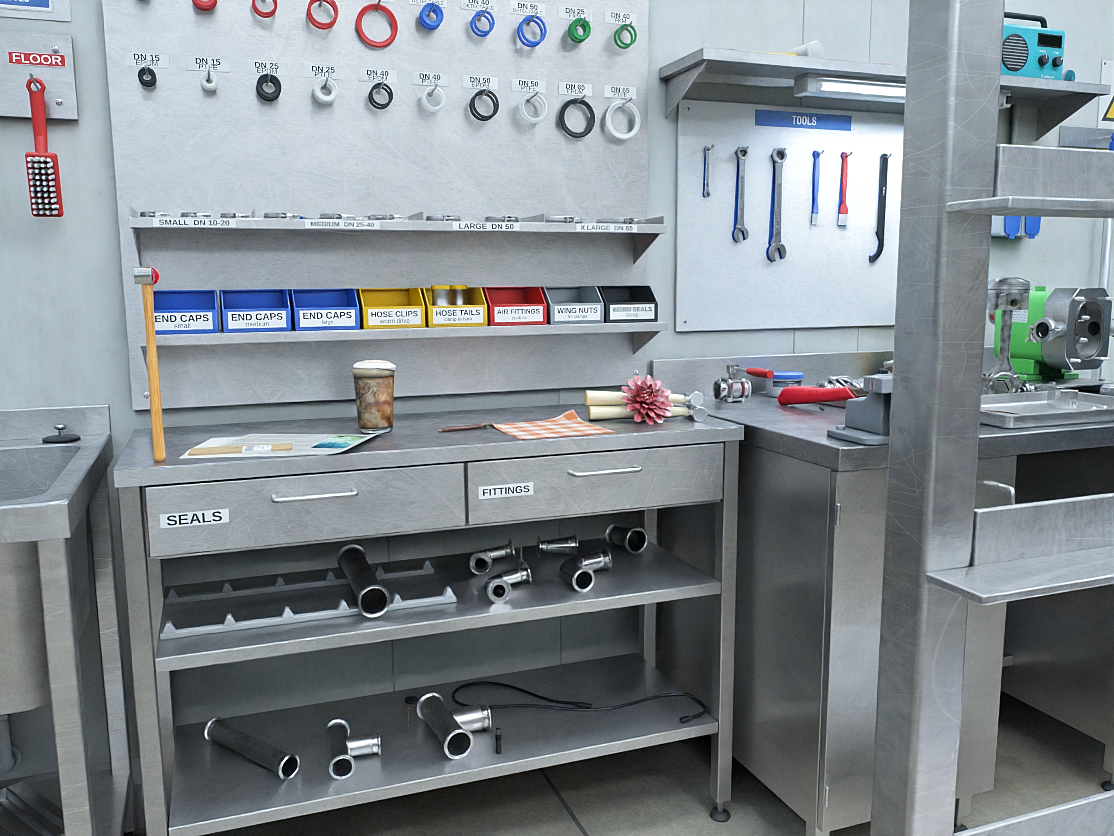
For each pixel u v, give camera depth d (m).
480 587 1.963
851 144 2.489
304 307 2.027
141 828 2.048
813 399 2.150
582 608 1.877
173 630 1.689
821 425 1.929
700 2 2.293
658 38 2.268
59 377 1.913
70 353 1.914
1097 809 0.413
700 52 2.088
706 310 2.405
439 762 1.871
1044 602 2.297
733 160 2.372
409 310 1.962
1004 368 2.272
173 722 1.999
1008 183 0.346
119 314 1.935
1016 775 2.252
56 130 1.849
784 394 2.218
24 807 1.803
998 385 2.518
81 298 1.907
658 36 2.267
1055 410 2.091
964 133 0.336
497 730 1.895
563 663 2.415
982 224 0.345
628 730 1.998
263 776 1.822
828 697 1.771
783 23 2.381
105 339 1.933
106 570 1.880
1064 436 1.863
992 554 0.369
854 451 1.685
